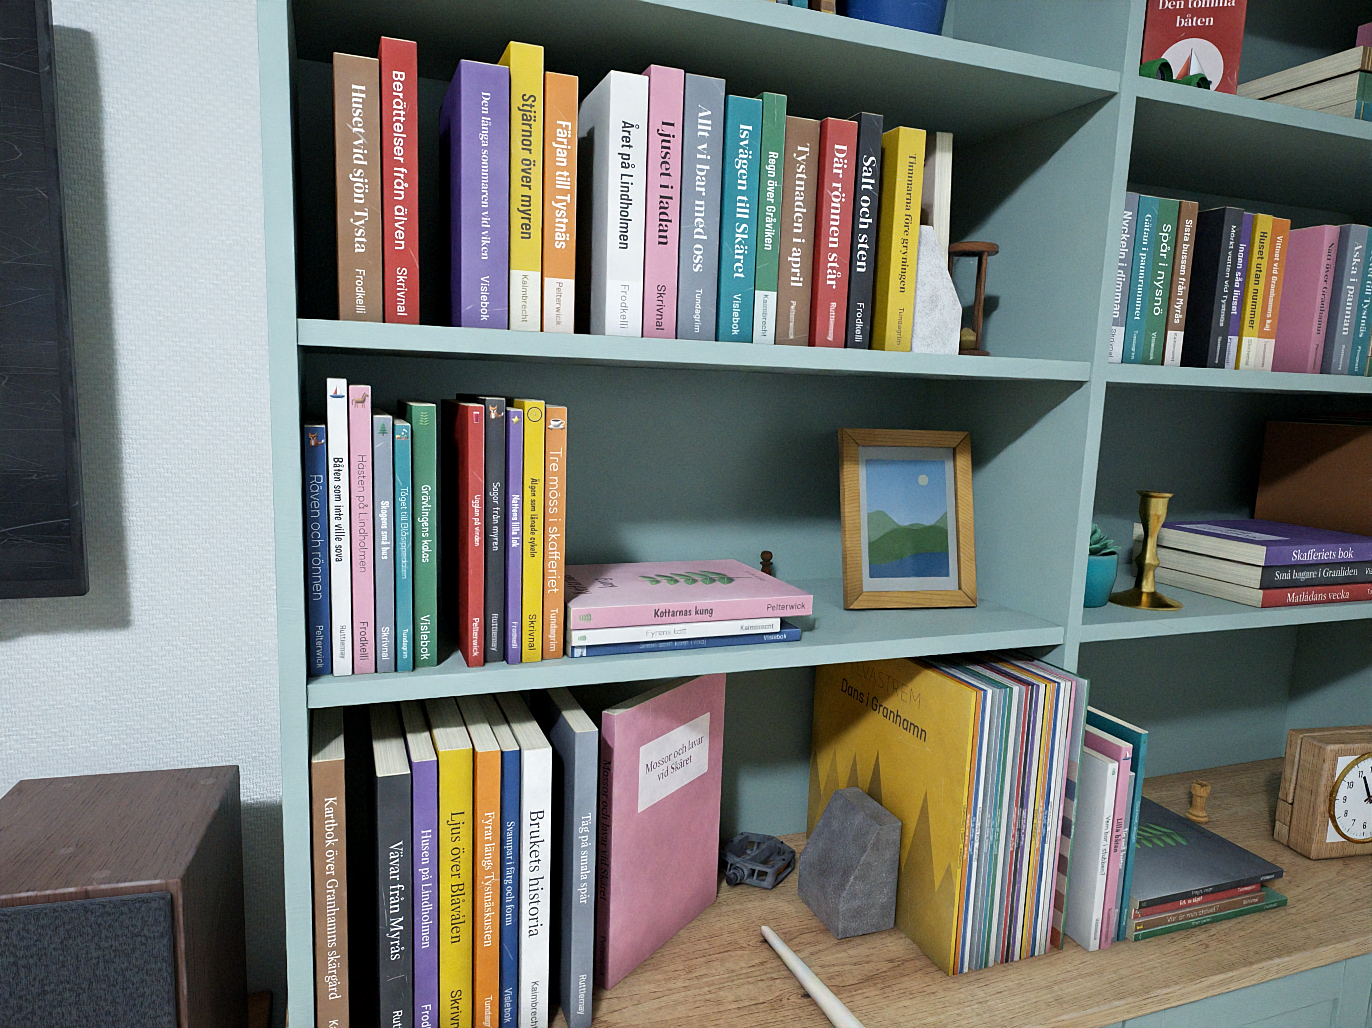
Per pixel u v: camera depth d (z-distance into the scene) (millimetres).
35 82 805
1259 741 1600
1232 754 1580
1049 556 1039
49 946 683
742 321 842
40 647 939
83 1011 696
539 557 808
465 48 876
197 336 947
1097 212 965
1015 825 976
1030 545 1067
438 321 1008
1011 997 945
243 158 938
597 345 783
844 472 1063
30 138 810
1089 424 984
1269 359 1100
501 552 803
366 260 719
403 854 789
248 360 967
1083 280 985
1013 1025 903
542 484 799
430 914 809
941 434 1096
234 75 924
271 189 675
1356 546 1193
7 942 675
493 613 808
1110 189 949
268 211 676
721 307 833
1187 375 1028
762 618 899
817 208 862
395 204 722
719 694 1052
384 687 762
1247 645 1552
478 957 825
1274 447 1388
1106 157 953
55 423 848
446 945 825
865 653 930
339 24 828
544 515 810
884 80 923
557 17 793
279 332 691
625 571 997
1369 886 1193
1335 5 1405
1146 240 995
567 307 788
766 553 1152
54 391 844
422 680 773
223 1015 848
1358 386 1130
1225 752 1573
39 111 809
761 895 1117
